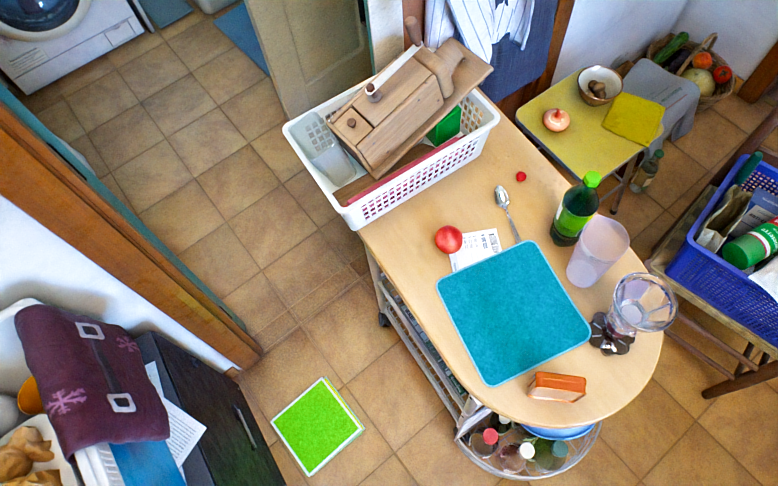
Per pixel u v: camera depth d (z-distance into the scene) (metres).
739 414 1.614
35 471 0.794
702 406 1.631
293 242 1.971
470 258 1.070
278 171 2.122
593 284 1.031
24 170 0.742
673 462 1.563
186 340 1.396
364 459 1.612
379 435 1.642
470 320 1.008
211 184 2.110
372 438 1.639
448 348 0.988
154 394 0.925
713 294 1.311
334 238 1.970
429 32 1.152
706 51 2.114
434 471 1.587
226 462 1.155
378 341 1.781
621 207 1.966
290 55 1.844
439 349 0.991
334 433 1.646
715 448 1.574
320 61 1.976
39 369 0.790
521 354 0.974
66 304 1.005
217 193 2.089
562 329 0.991
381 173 1.081
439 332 1.003
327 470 1.603
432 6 1.098
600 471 1.563
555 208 1.113
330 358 1.762
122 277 1.034
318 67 1.993
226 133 2.226
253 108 2.281
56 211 0.825
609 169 1.464
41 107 2.351
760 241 1.142
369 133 1.008
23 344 0.815
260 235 1.992
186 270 1.366
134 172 2.158
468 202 1.130
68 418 0.756
